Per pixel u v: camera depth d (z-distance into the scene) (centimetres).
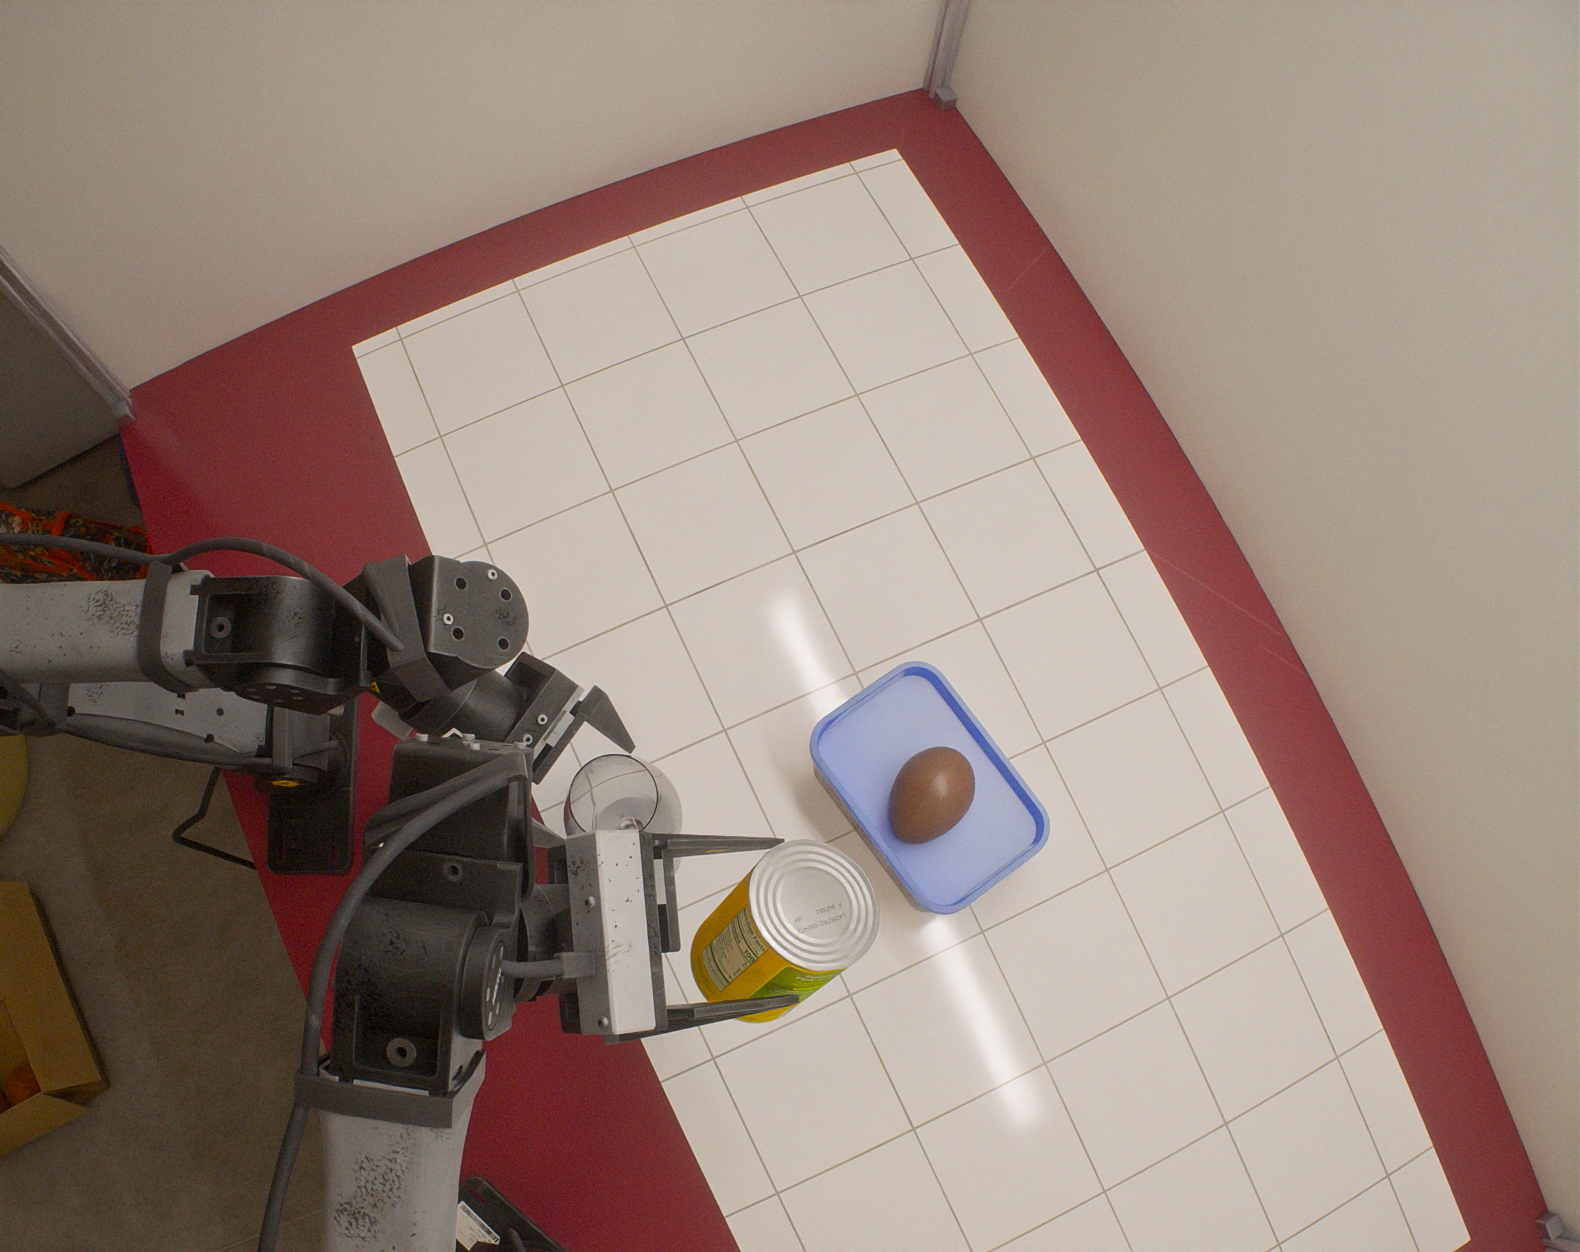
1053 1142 93.0
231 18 70.3
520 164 100.3
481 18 81.4
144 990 162.7
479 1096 92.3
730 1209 91.2
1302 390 84.4
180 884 165.9
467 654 60.4
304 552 100.3
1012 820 90.2
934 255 108.0
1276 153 73.4
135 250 86.9
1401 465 77.5
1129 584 102.2
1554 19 47.2
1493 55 52.2
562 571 100.5
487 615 61.6
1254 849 98.1
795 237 107.8
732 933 63.6
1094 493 103.7
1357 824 99.2
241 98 77.8
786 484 102.7
